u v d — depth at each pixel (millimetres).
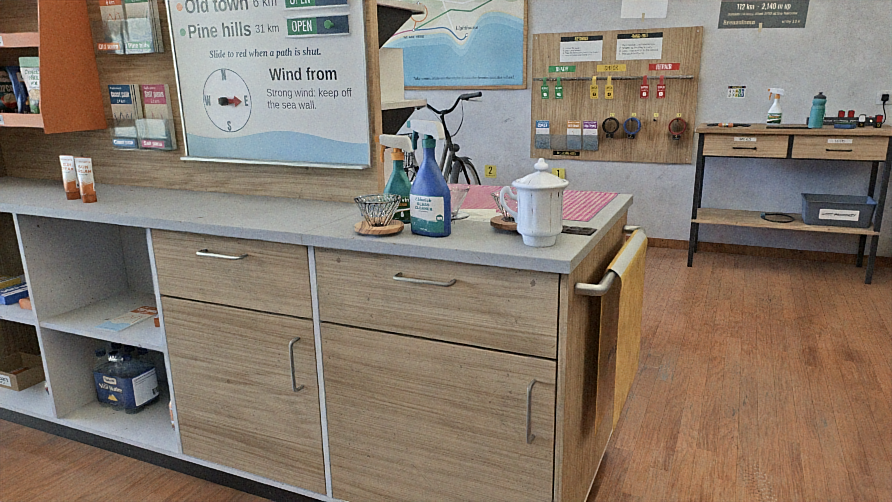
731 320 3339
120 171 2322
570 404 1498
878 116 3741
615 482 2041
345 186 1944
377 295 1575
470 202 1921
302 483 1850
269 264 1692
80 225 2276
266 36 1908
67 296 2259
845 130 3691
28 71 2179
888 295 3670
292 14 1853
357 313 1614
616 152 4676
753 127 3967
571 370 1472
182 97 2100
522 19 4721
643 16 4389
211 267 1781
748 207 4425
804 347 3006
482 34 4871
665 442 2256
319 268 1627
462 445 1584
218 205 1942
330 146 1914
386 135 1624
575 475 1636
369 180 1903
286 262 1667
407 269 1520
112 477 2115
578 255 1377
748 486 2015
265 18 1894
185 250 1806
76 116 2186
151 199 2054
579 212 1760
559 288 1385
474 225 1634
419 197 1511
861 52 3951
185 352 1913
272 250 1676
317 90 1884
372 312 1594
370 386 1657
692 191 4546
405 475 1684
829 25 3981
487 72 4930
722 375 2742
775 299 3632
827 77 4052
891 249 4147
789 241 4375
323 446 1779
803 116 4157
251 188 2095
